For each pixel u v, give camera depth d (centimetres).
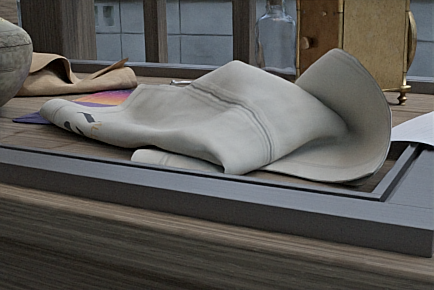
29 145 40.9
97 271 33.2
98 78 60.6
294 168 33.7
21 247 35.7
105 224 28.1
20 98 58.9
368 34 49.0
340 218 24.2
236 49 77.4
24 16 89.1
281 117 35.1
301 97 36.7
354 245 24.2
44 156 33.6
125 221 27.6
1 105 50.2
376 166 30.0
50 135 43.6
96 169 31.0
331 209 24.9
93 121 41.2
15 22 102.7
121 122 39.3
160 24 82.5
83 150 39.3
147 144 36.6
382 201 26.7
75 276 34.1
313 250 23.9
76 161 32.5
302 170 33.3
